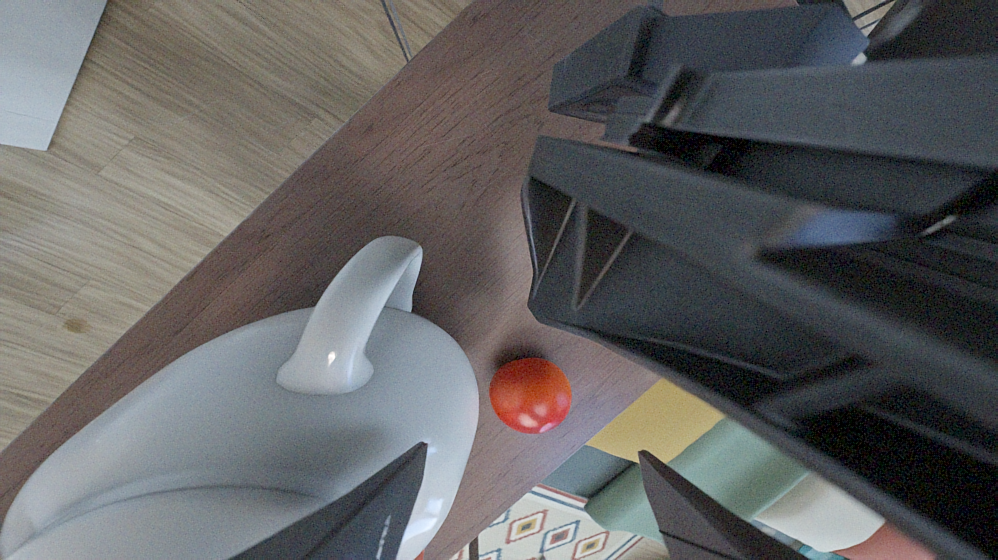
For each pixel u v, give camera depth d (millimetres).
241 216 803
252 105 746
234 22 701
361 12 737
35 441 158
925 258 62
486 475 217
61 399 155
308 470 67
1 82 584
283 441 67
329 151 148
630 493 651
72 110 690
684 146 54
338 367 73
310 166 148
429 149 156
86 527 53
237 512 57
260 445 66
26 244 738
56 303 780
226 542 55
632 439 507
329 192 153
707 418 528
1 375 799
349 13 734
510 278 182
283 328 97
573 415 217
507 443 213
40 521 60
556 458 224
